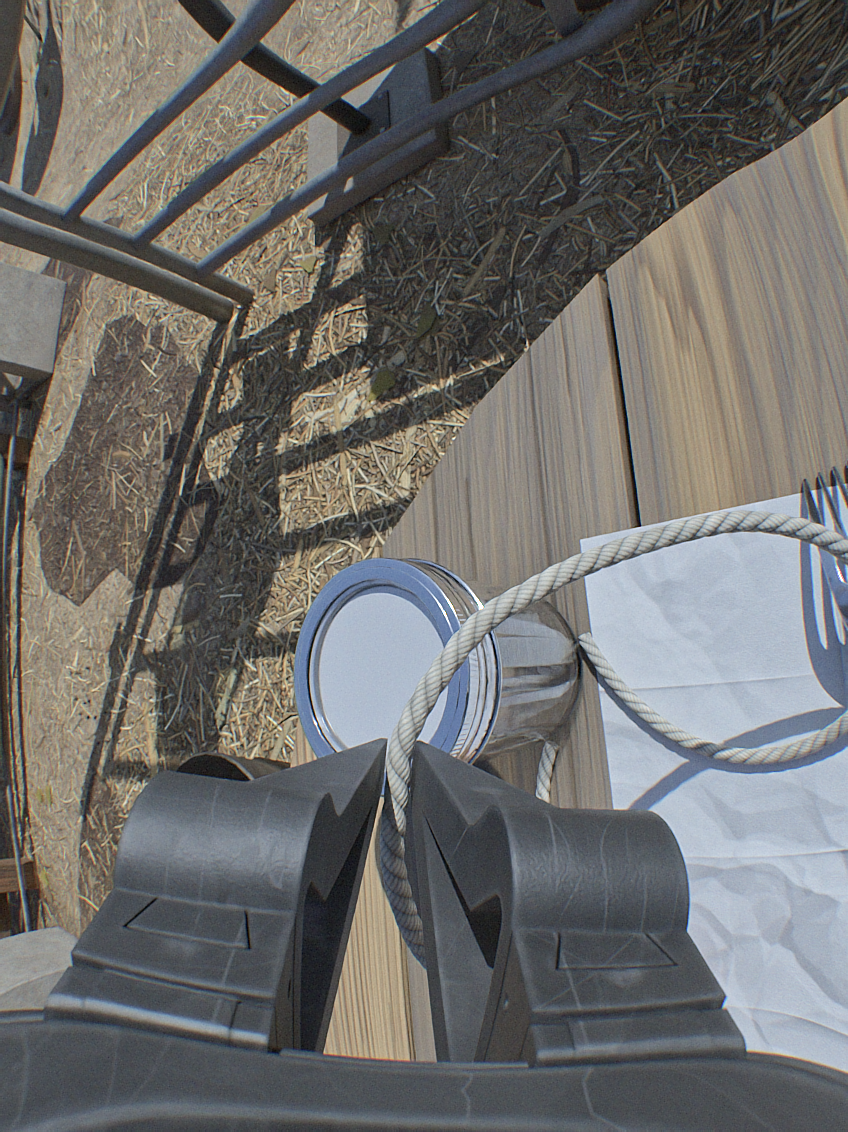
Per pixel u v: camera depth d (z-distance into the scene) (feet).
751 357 0.727
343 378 4.123
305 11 5.038
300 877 0.208
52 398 7.084
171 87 6.610
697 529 0.480
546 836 0.224
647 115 2.967
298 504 4.278
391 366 3.875
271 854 0.211
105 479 5.977
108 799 5.448
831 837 0.622
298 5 5.118
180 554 5.069
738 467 0.728
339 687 0.689
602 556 0.462
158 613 5.193
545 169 3.331
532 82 3.428
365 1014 0.978
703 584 0.739
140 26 7.357
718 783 0.707
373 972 0.976
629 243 3.005
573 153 3.230
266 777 0.323
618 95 3.074
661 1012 0.172
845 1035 0.587
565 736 0.824
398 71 3.909
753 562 0.708
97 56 8.289
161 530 5.274
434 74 3.804
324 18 4.842
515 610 0.442
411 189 3.921
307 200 3.797
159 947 0.178
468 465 0.957
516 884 0.212
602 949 0.200
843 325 0.660
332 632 0.703
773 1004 0.624
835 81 2.447
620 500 0.809
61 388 6.917
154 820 0.214
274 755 4.184
